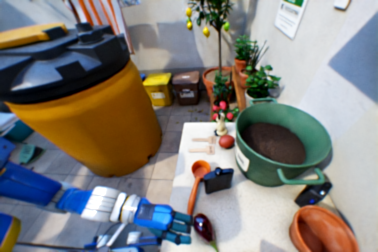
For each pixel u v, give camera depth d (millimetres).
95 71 876
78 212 360
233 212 471
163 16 1814
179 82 1981
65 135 1017
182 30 1908
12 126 1948
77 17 1533
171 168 1547
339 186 456
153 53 2162
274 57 938
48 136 1044
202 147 661
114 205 349
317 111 552
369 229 369
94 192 347
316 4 559
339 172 456
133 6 1768
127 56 1110
